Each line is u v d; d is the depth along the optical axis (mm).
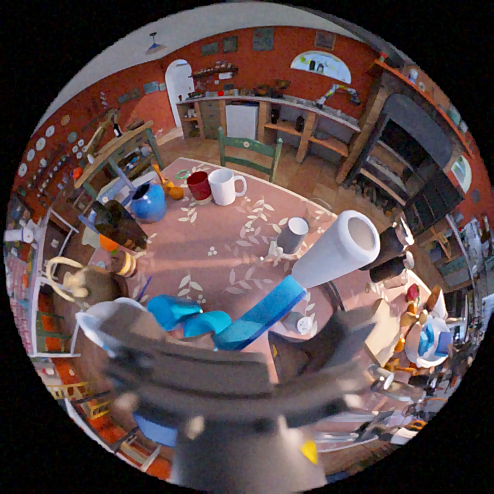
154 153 1339
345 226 156
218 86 1417
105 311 159
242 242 457
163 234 463
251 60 804
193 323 191
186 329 184
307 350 55
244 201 528
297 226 362
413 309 302
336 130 1437
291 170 1769
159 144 2299
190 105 1727
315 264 233
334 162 1953
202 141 2167
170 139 2366
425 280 1113
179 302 229
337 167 1920
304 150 1628
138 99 1160
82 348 583
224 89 1460
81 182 586
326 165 1926
